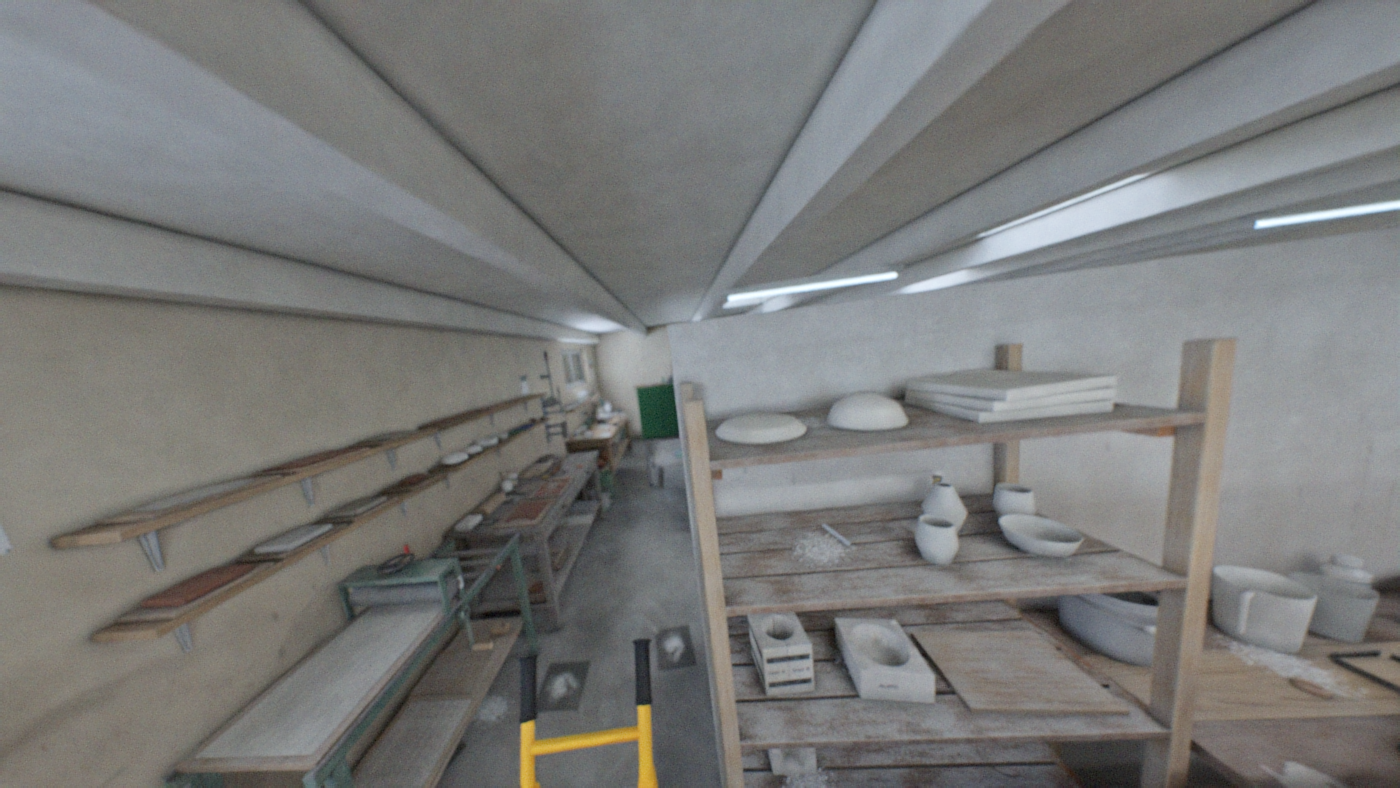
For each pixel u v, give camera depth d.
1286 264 0.941
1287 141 1.345
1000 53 0.509
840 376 1.066
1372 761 0.689
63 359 0.931
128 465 1.019
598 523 3.827
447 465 2.259
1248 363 0.984
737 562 0.904
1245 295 0.959
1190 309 0.973
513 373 3.518
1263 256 0.942
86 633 0.917
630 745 1.599
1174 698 0.717
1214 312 0.970
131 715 0.973
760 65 0.722
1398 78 1.103
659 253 1.987
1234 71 0.849
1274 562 1.064
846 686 0.901
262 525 1.319
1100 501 1.071
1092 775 1.217
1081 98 0.989
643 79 0.719
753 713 0.864
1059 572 0.732
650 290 3.098
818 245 2.269
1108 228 1.938
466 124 0.783
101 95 0.602
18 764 0.808
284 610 1.357
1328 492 1.022
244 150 0.775
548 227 1.416
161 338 1.115
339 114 0.537
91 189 0.838
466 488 2.558
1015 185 1.392
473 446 2.494
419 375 2.221
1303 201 1.884
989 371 0.937
